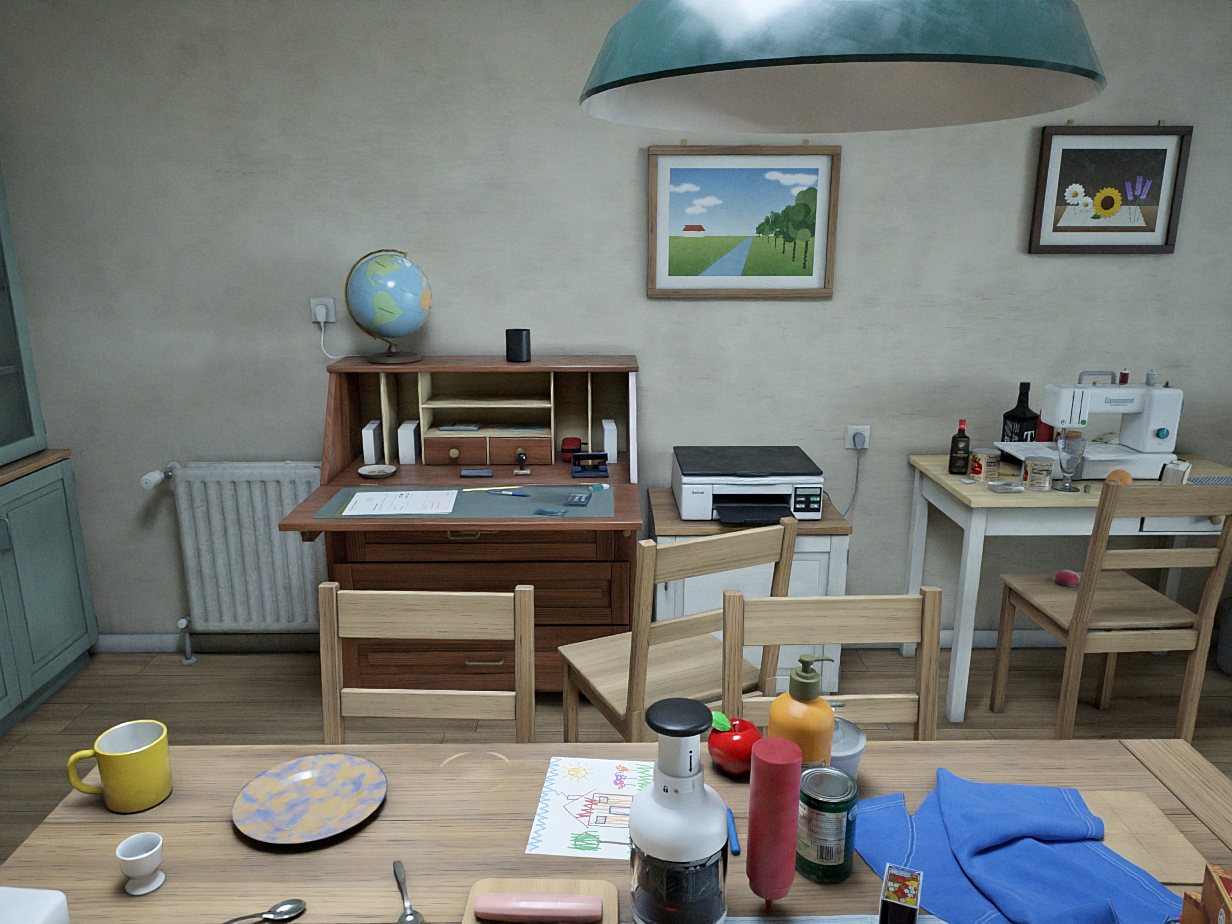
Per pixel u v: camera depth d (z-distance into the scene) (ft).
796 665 9.350
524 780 4.090
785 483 9.002
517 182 9.502
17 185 9.454
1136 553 7.665
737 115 2.825
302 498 9.897
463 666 9.256
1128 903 3.266
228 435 10.165
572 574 8.986
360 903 3.339
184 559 10.091
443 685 9.284
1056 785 4.051
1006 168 9.521
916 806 3.903
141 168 9.424
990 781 4.081
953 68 2.571
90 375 9.974
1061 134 9.367
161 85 9.221
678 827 3.041
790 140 9.425
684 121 2.773
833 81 2.762
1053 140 9.416
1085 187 9.541
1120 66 9.277
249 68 9.189
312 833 3.655
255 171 9.445
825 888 3.414
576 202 9.561
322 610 5.241
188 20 9.068
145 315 9.813
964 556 8.842
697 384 10.076
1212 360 10.072
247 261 9.679
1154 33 9.200
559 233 9.641
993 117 2.556
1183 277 9.834
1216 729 9.109
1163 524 8.747
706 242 9.642
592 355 9.899
